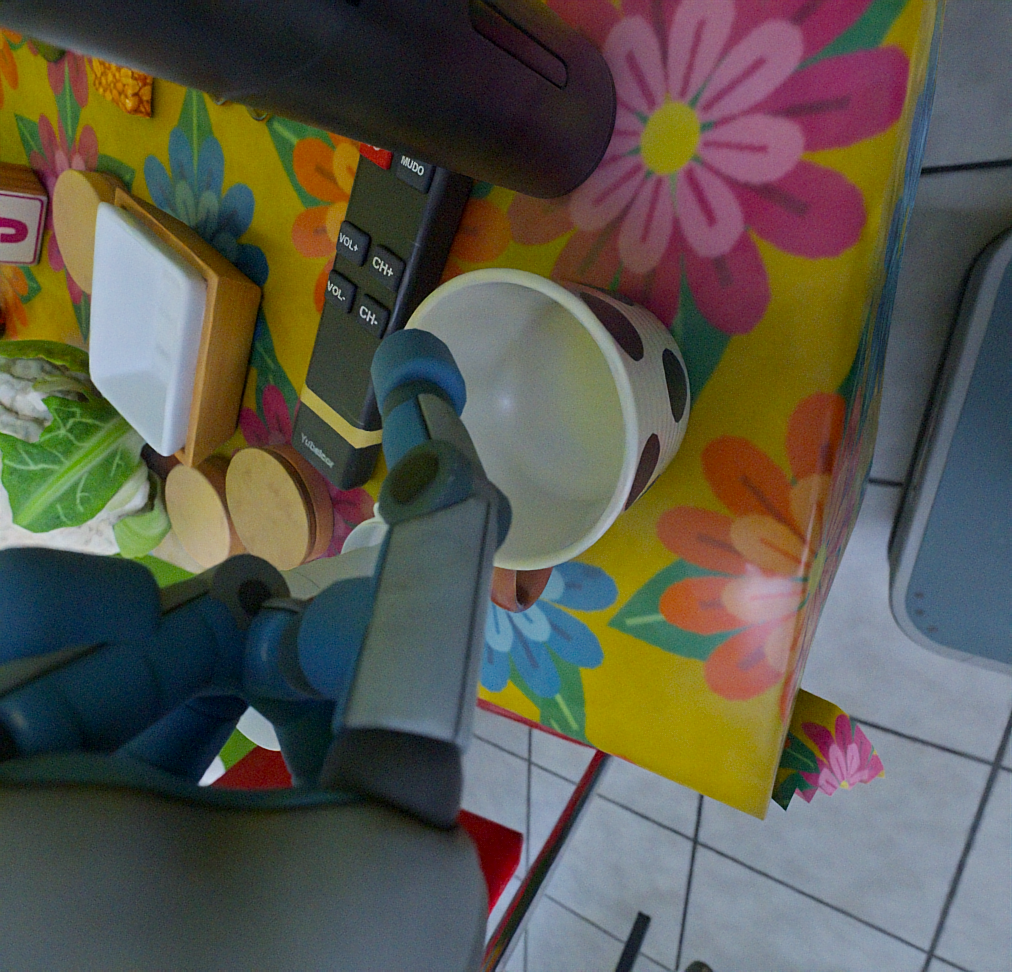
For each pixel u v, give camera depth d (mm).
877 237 171
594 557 249
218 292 287
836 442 190
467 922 80
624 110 195
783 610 211
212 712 128
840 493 215
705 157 186
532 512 219
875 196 166
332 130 134
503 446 241
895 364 781
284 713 129
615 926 1368
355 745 86
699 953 1248
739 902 1156
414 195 224
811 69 165
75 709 88
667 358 184
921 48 165
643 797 1218
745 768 236
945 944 953
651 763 262
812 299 180
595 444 226
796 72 167
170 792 73
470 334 206
